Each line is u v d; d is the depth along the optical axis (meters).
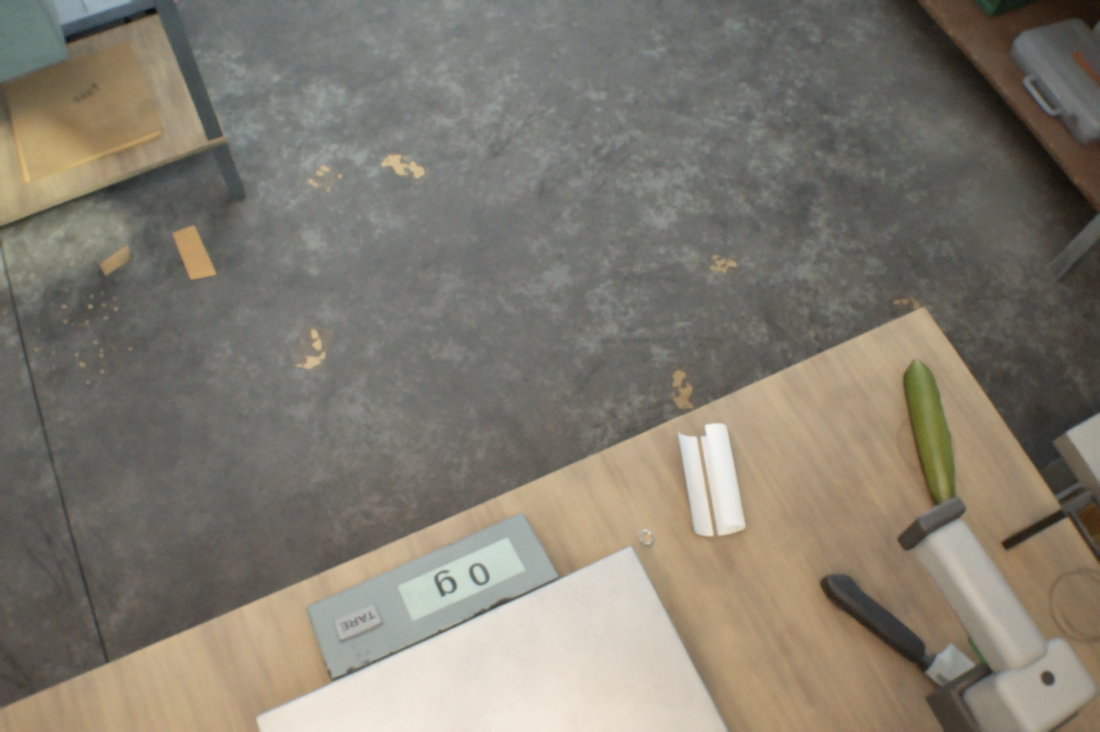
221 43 2.326
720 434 0.910
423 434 1.890
